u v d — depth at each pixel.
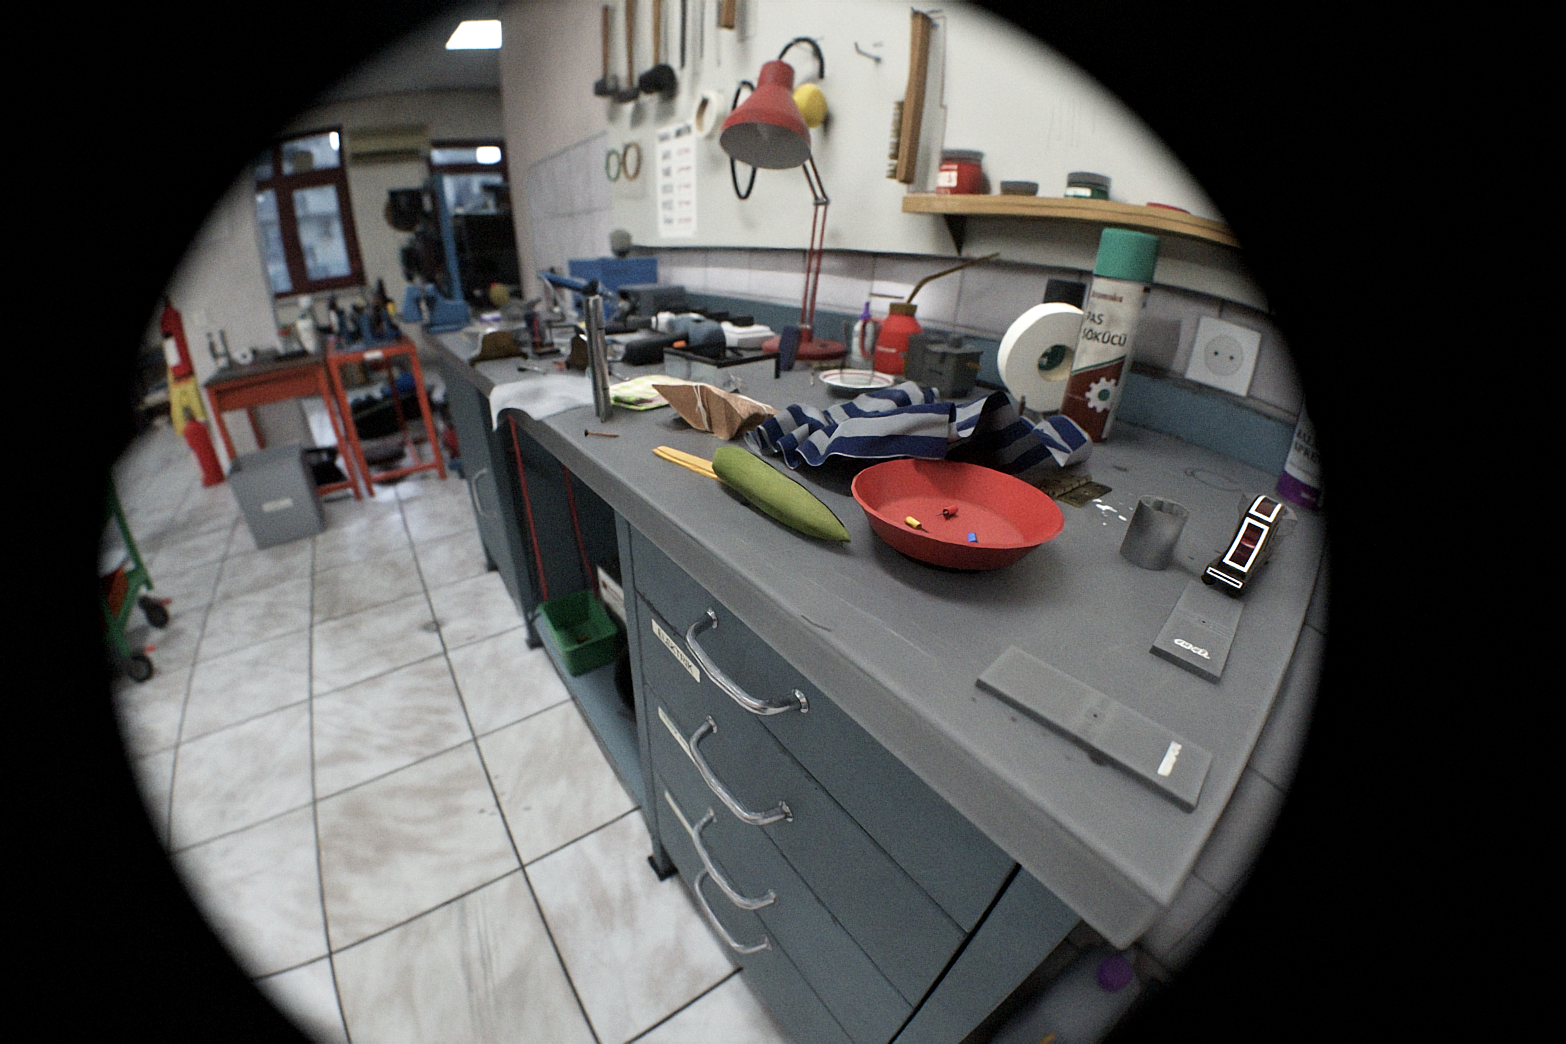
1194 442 0.629
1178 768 0.215
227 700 1.412
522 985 0.864
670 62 1.226
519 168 2.402
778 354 0.843
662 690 0.703
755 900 0.578
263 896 0.945
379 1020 0.784
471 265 3.374
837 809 0.422
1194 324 0.595
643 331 1.315
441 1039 0.774
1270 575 0.363
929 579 0.359
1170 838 0.193
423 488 2.703
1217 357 0.577
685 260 1.502
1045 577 0.361
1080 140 0.601
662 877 1.041
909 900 0.373
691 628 0.489
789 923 0.574
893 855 0.375
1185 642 0.289
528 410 0.683
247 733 1.314
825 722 0.402
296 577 1.983
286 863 1.017
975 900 0.314
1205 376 0.598
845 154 0.919
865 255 0.999
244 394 2.142
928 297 0.917
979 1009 0.335
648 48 1.277
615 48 1.399
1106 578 0.360
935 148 0.777
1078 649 0.296
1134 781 0.218
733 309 1.365
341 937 0.902
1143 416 0.676
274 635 1.675
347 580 1.966
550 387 0.765
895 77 0.782
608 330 1.255
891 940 0.408
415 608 1.817
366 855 1.055
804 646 0.326
